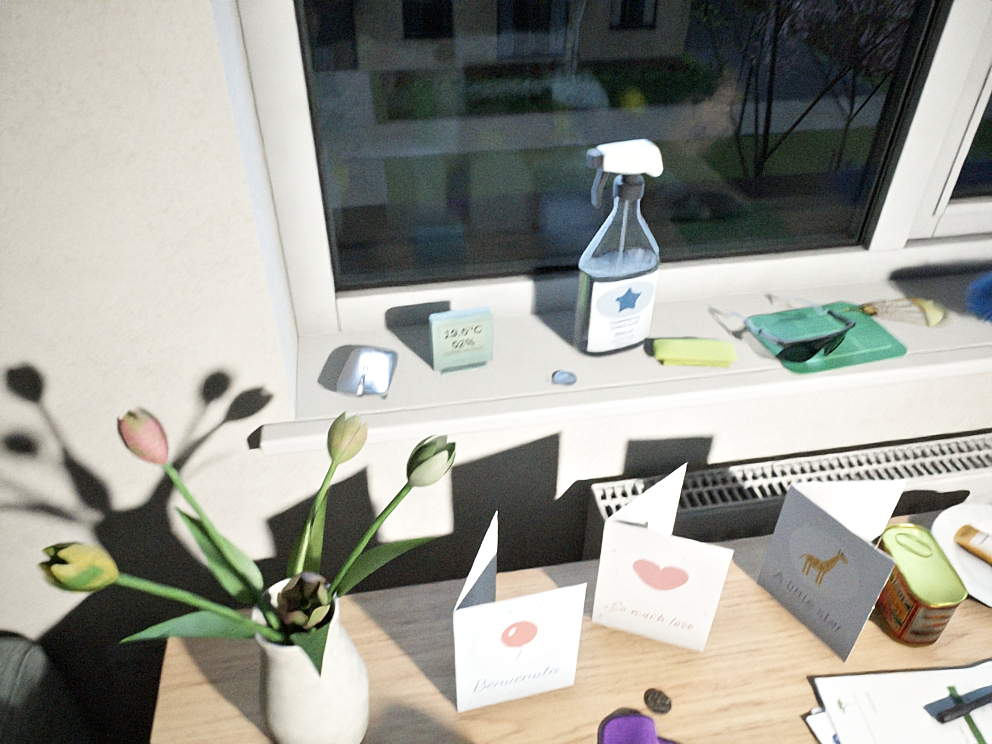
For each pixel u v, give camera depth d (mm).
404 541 626
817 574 811
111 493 943
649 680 806
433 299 1057
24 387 832
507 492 1066
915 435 1145
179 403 880
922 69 993
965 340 1057
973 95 1032
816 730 760
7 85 653
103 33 642
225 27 710
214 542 649
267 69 841
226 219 758
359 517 1045
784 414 1068
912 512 1094
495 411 937
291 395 916
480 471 1032
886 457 1093
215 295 806
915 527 864
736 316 1099
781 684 803
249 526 1019
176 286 792
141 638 542
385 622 857
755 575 910
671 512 857
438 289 1052
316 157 928
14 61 643
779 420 1074
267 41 824
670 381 984
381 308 1051
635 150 869
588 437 1028
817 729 761
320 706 671
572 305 1104
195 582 1066
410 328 1071
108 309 794
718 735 761
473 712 778
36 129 677
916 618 807
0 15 621
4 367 814
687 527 1020
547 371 998
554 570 913
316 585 467
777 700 790
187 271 784
